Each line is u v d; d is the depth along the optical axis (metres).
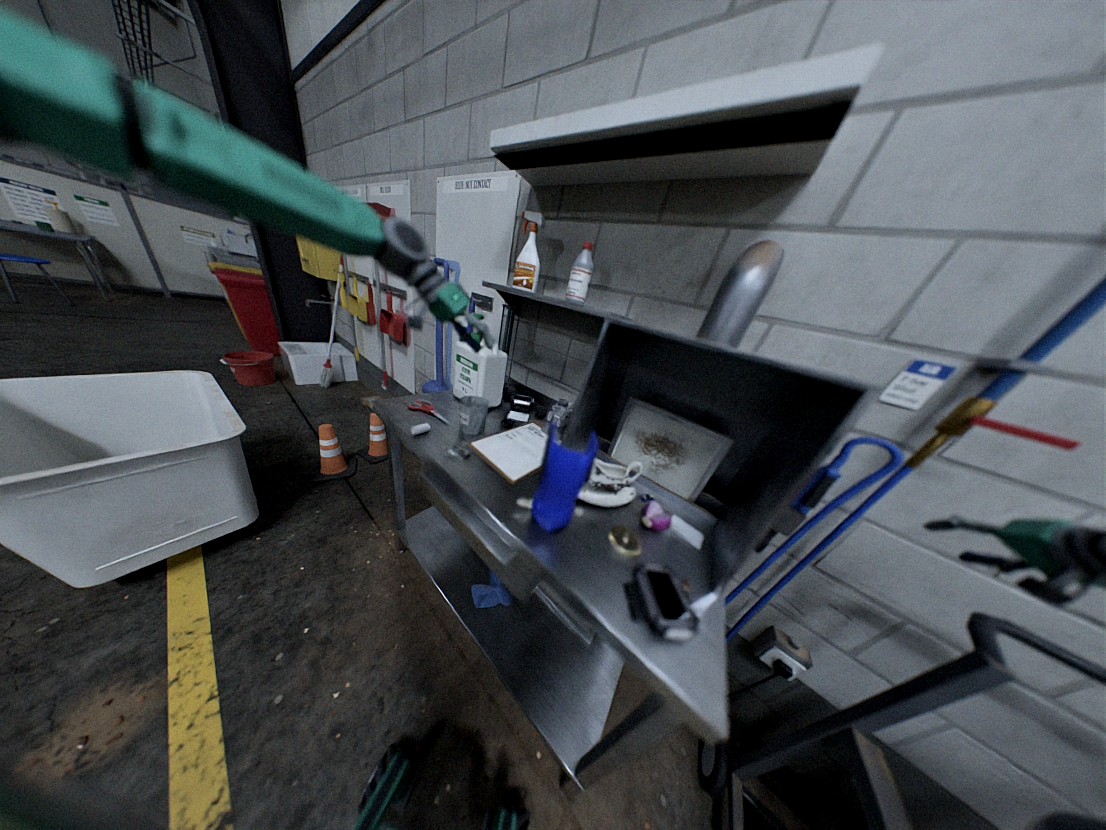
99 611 0.804
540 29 0.787
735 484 0.654
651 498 0.697
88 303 2.850
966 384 0.475
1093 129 0.365
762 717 0.865
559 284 0.956
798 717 0.794
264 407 1.930
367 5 1.231
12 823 0.061
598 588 0.430
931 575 0.557
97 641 0.750
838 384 0.416
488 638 0.837
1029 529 0.344
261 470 1.419
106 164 0.206
